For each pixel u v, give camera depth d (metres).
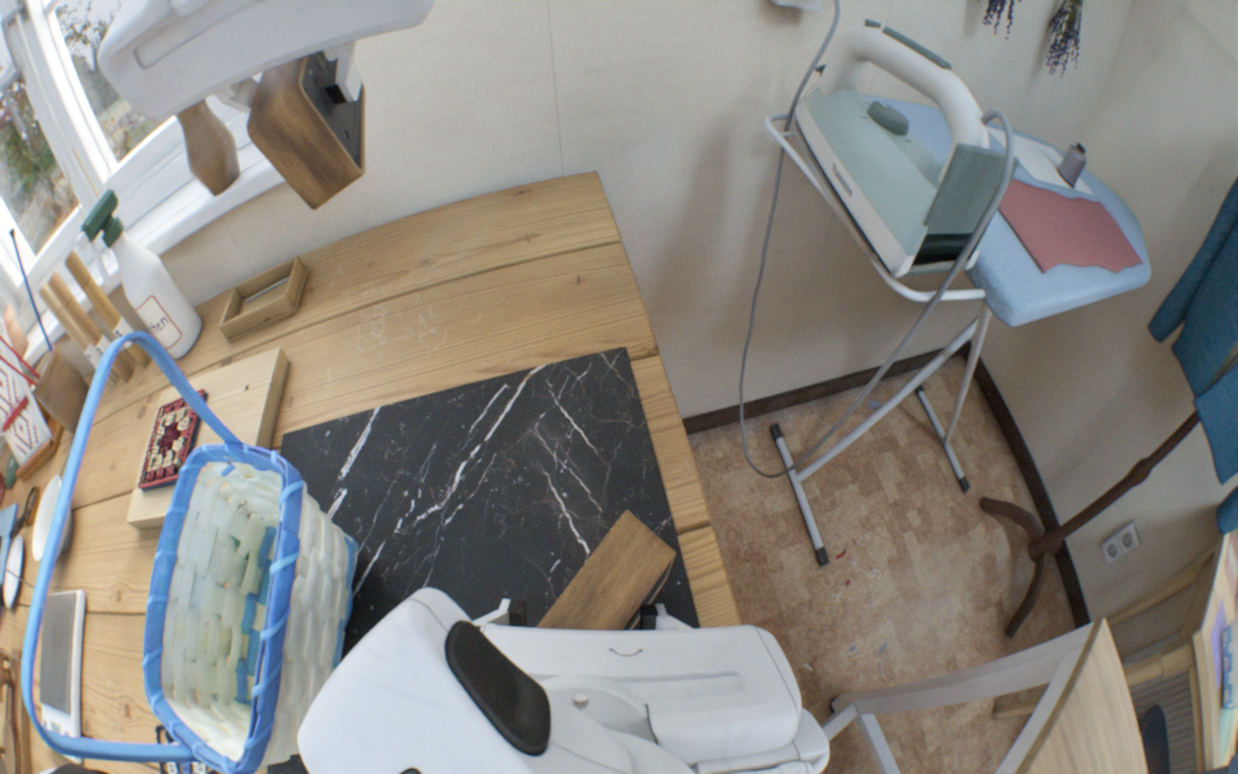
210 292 0.523
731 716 0.141
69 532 0.297
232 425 0.358
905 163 0.275
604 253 0.479
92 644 0.236
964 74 0.507
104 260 0.404
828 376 1.209
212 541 0.244
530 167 0.565
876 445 1.184
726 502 1.129
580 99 0.507
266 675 0.163
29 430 0.326
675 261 0.759
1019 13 0.386
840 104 0.340
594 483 0.345
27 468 0.331
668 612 0.294
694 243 0.736
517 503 0.339
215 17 0.105
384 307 0.457
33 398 0.319
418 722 0.076
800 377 1.171
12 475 0.324
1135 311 0.550
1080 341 0.783
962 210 0.247
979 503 1.057
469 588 0.306
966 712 0.769
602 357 0.406
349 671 0.081
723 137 0.587
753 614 0.982
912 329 0.336
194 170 0.348
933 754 0.736
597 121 0.536
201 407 0.198
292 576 0.199
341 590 0.261
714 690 0.160
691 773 0.103
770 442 1.209
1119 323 0.618
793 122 0.434
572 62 0.467
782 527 1.085
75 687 0.191
